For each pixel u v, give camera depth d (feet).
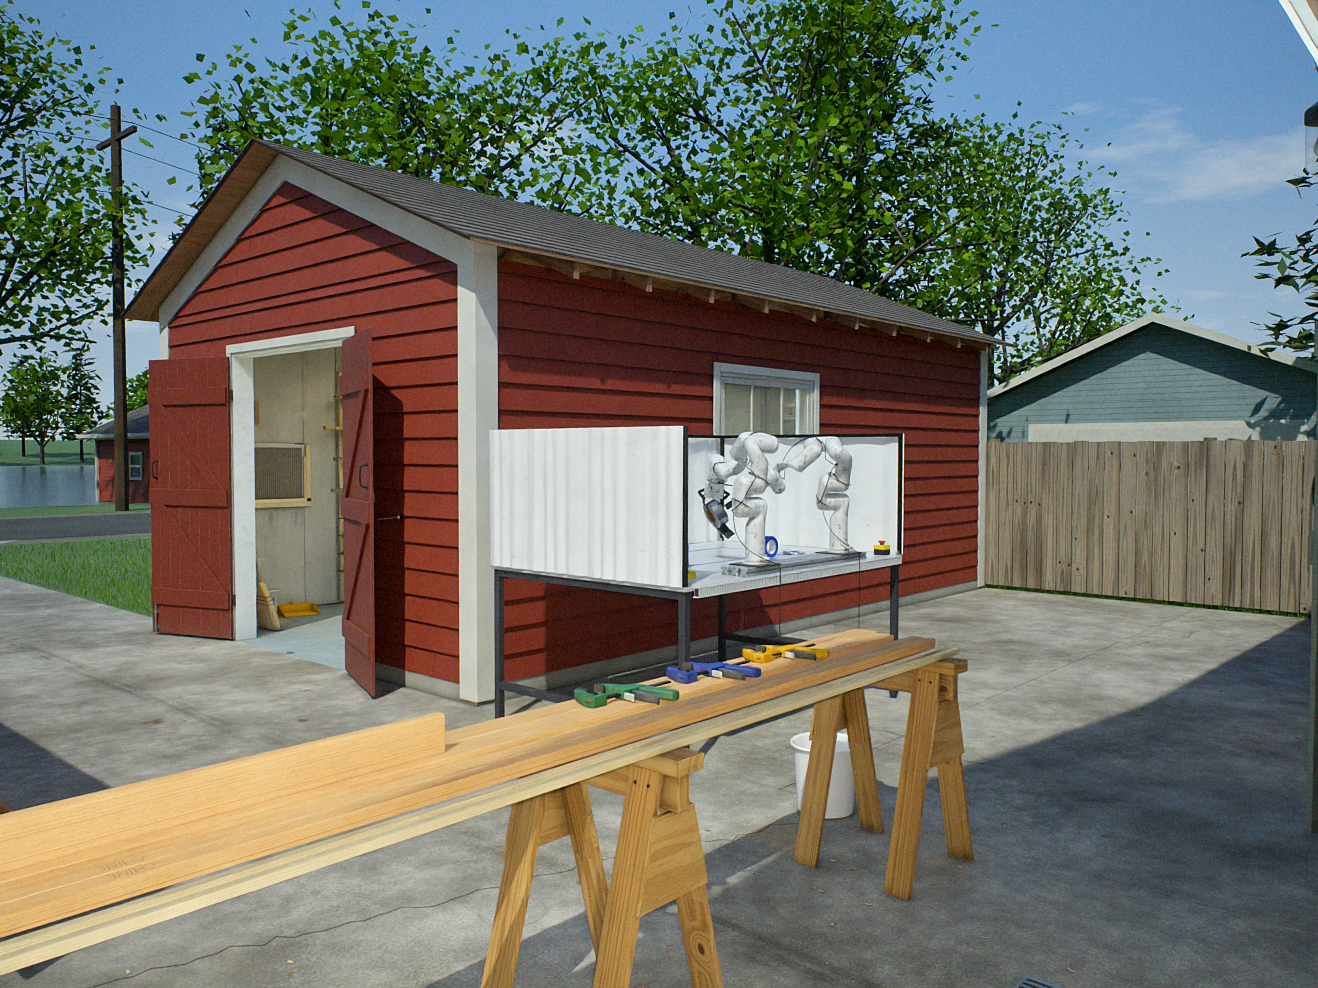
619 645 20.591
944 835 11.874
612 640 20.453
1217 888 10.440
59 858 5.163
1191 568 29.480
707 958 7.761
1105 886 10.484
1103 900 10.155
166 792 5.567
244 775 5.903
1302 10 5.523
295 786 6.150
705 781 13.808
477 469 17.706
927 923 9.651
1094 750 15.283
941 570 31.364
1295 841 11.710
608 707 8.241
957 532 32.175
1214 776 14.062
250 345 23.100
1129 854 11.321
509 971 7.692
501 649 16.663
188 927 9.542
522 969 8.779
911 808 10.341
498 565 16.460
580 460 15.111
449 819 5.841
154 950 9.101
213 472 23.957
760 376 23.970
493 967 7.808
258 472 28.021
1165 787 13.595
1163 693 18.921
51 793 13.274
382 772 6.558
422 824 5.701
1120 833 11.946
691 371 22.056
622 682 19.743
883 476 18.780
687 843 7.392
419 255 18.709
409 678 19.269
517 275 18.368
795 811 12.659
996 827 12.131
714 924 9.623
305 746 6.199
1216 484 28.984
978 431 33.234
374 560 19.956
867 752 11.718
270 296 22.508
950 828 11.204
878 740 15.793
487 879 10.627
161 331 26.442
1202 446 29.204
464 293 17.767
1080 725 16.685
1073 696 18.675
